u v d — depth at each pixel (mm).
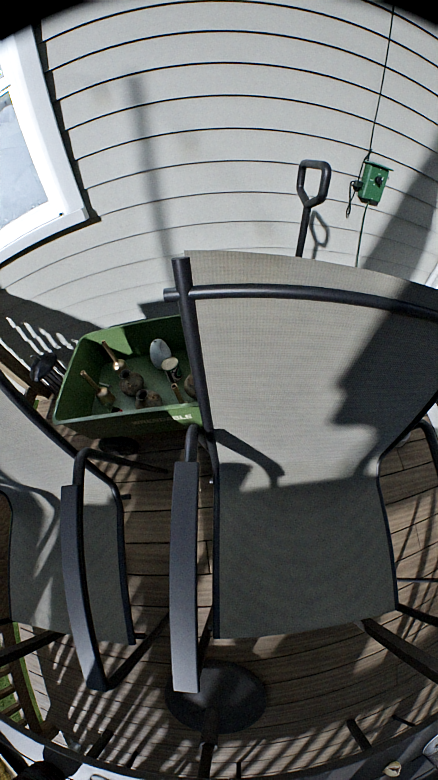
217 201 538
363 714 370
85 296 775
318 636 631
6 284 563
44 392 1158
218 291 209
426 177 339
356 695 444
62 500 311
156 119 245
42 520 511
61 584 415
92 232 539
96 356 954
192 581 263
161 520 883
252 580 443
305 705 454
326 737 324
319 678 525
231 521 518
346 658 560
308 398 357
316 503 542
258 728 398
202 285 208
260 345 274
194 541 290
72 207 412
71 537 283
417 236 593
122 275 740
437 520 810
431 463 952
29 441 336
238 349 279
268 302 227
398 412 385
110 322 947
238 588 431
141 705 449
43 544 471
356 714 379
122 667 243
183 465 342
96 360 961
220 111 249
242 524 516
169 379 929
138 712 420
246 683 506
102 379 980
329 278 200
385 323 237
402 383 321
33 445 348
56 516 522
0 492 471
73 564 263
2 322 717
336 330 253
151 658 587
